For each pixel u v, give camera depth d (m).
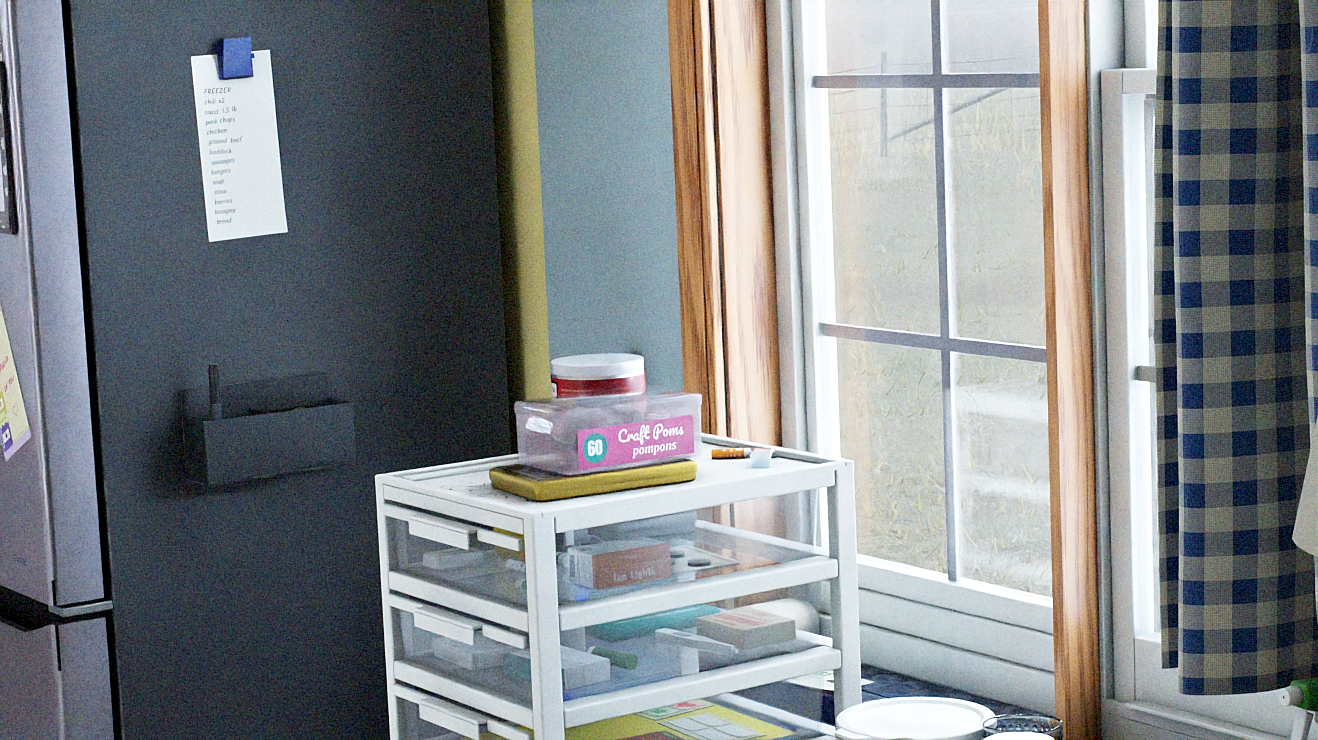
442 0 3.382
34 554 3.178
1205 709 2.623
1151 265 2.691
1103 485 2.701
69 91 3.122
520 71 3.441
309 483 3.331
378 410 3.378
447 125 3.401
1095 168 2.658
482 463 2.886
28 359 3.124
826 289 3.139
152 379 3.199
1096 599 2.717
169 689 3.245
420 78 3.373
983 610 2.933
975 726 2.626
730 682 2.716
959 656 2.952
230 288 3.247
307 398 3.316
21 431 3.168
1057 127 2.632
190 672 3.259
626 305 3.295
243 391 3.265
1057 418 2.666
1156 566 2.732
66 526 3.152
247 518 3.286
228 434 3.189
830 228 3.135
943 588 2.986
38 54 3.084
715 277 3.113
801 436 3.161
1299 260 2.321
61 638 3.160
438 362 3.423
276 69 3.258
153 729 3.237
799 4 3.087
